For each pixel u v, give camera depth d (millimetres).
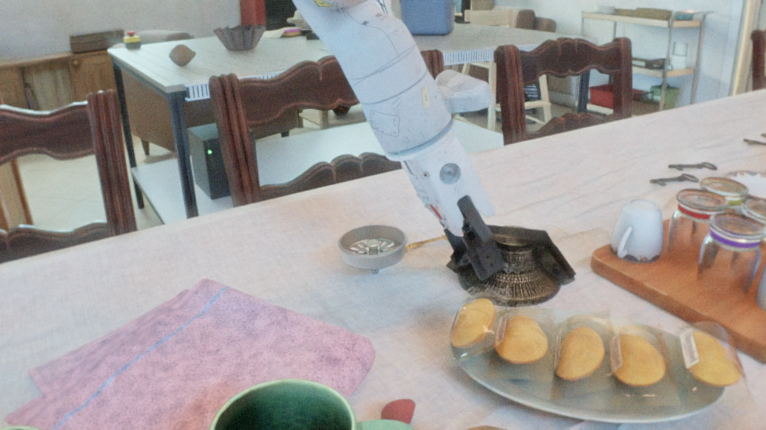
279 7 4691
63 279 611
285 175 2527
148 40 3128
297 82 931
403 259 680
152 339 480
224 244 697
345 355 448
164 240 692
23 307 565
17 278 603
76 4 4300
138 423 392
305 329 485
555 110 4585
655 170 962
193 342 477
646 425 411
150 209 2777
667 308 552
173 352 464
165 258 663
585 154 1017
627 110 1360
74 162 3563
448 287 618
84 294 594
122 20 4546
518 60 1134
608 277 616
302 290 617
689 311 528
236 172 876
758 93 1521
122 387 423
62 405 408
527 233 602
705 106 1347
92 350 477
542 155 995
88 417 397
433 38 2361
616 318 515
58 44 4328
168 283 623
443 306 583
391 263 611
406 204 814
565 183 903
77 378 436
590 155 1015
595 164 981
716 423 406
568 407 420
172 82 1525
